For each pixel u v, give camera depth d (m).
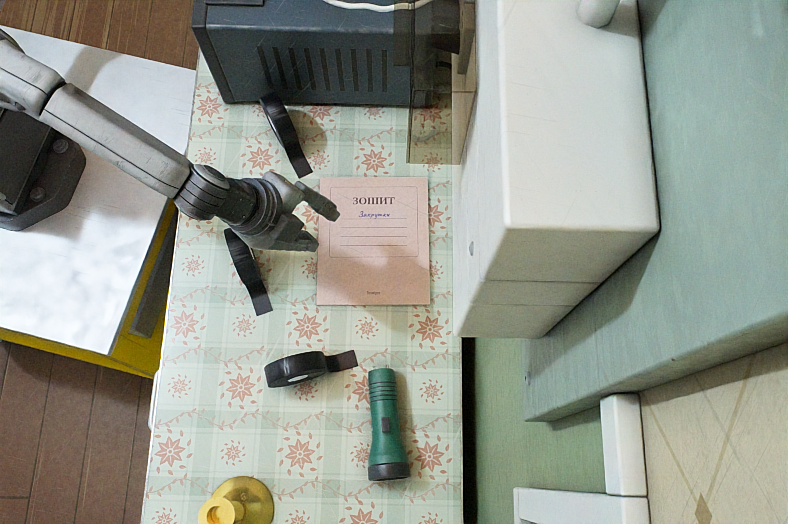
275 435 0.957
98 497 1.644
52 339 1.131
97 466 1.665
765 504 0.230
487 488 0.871
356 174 1.078
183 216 1.053
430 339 1.001
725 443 0.258
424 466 0.948
